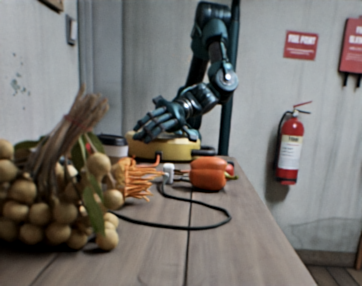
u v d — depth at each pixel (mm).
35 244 515
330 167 2747
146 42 2422
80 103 468
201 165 883
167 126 1138
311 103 2598
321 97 2590
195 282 451
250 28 2431
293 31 2446
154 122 1128
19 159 482
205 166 882
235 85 1264
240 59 2485
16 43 1037
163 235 594
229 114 1834
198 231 628
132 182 715
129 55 2441
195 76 1565
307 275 499
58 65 1353
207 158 887
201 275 470
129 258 499
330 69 2536
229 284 454
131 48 2429
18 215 468
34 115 1181
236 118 2602
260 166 2716
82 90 470
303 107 2604
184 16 2388
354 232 2919
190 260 511
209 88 1258
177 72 2489
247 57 2484
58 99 1374
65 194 515
